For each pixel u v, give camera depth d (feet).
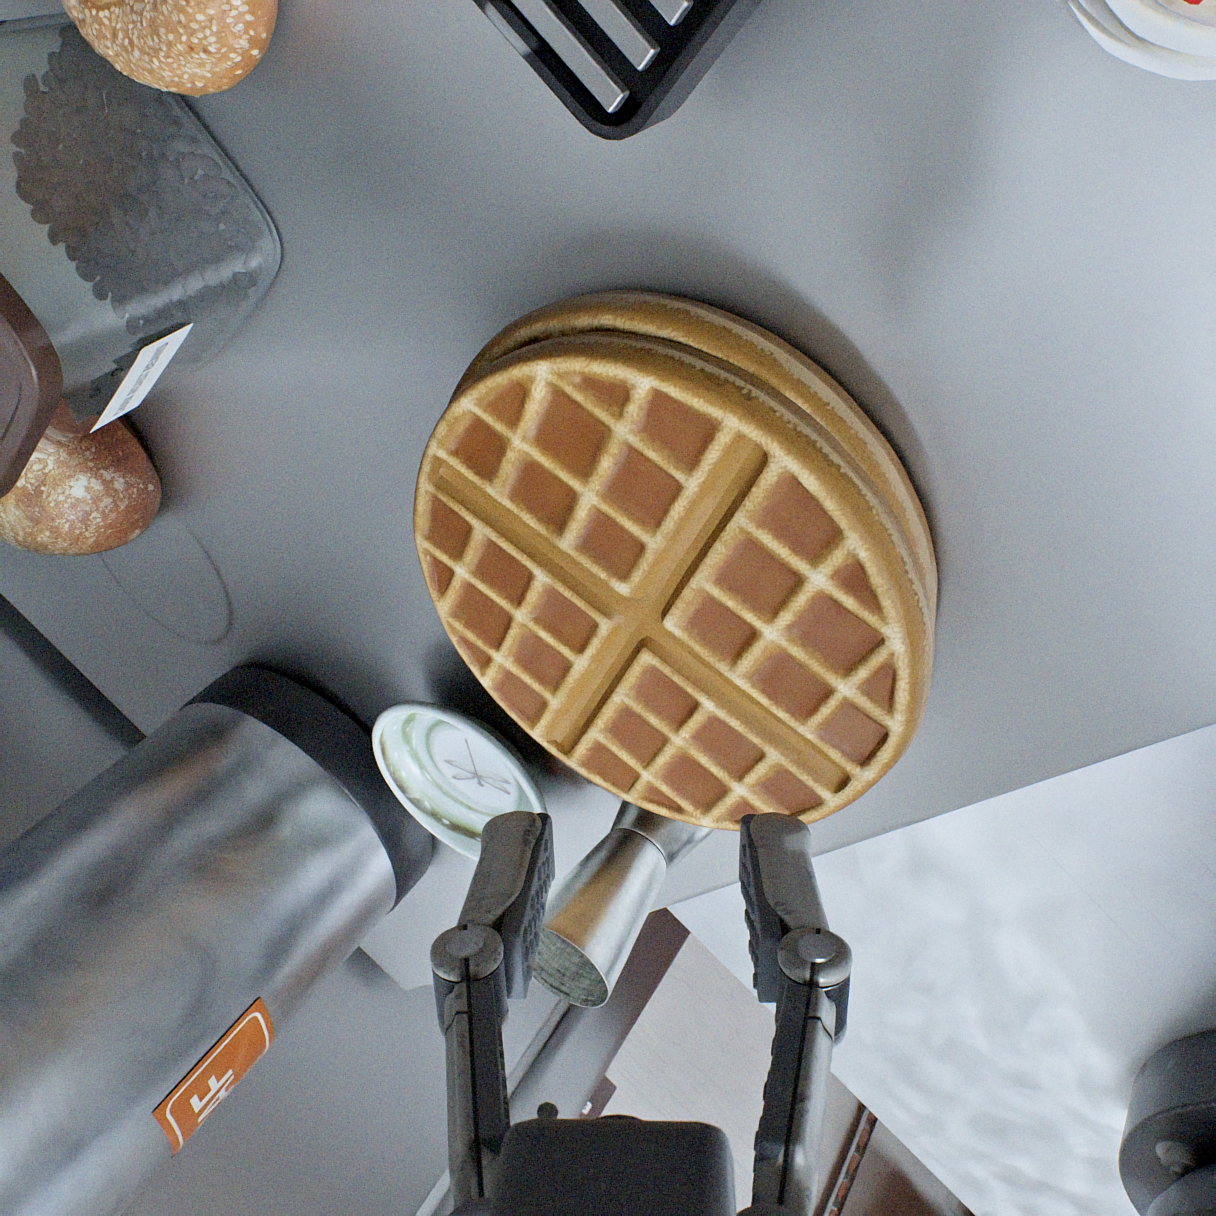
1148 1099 1.812
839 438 0.892
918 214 0.813
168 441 1.534
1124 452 0.837
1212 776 1.504
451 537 1.135
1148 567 0.882
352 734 1.699
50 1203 1.288
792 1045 0.495
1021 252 0.791
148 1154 1.413
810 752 1.052
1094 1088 2.035
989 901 1.885
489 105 0.949
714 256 0.921
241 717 1.675
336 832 1.634
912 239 0.826
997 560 0.951
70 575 1.965
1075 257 0.774
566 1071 2.565
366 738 1.708
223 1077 1.507
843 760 1.016
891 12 0.743
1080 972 1.871
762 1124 0.455
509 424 0.986
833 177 0.830
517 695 1.239
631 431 0.916
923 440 0.920
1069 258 0.776
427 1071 2.382
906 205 0.814
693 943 5.889
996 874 1.837
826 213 0.849
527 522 1.050
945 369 0.873
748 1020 5.884
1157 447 0.822
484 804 1.610
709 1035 5.705
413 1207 2.251
